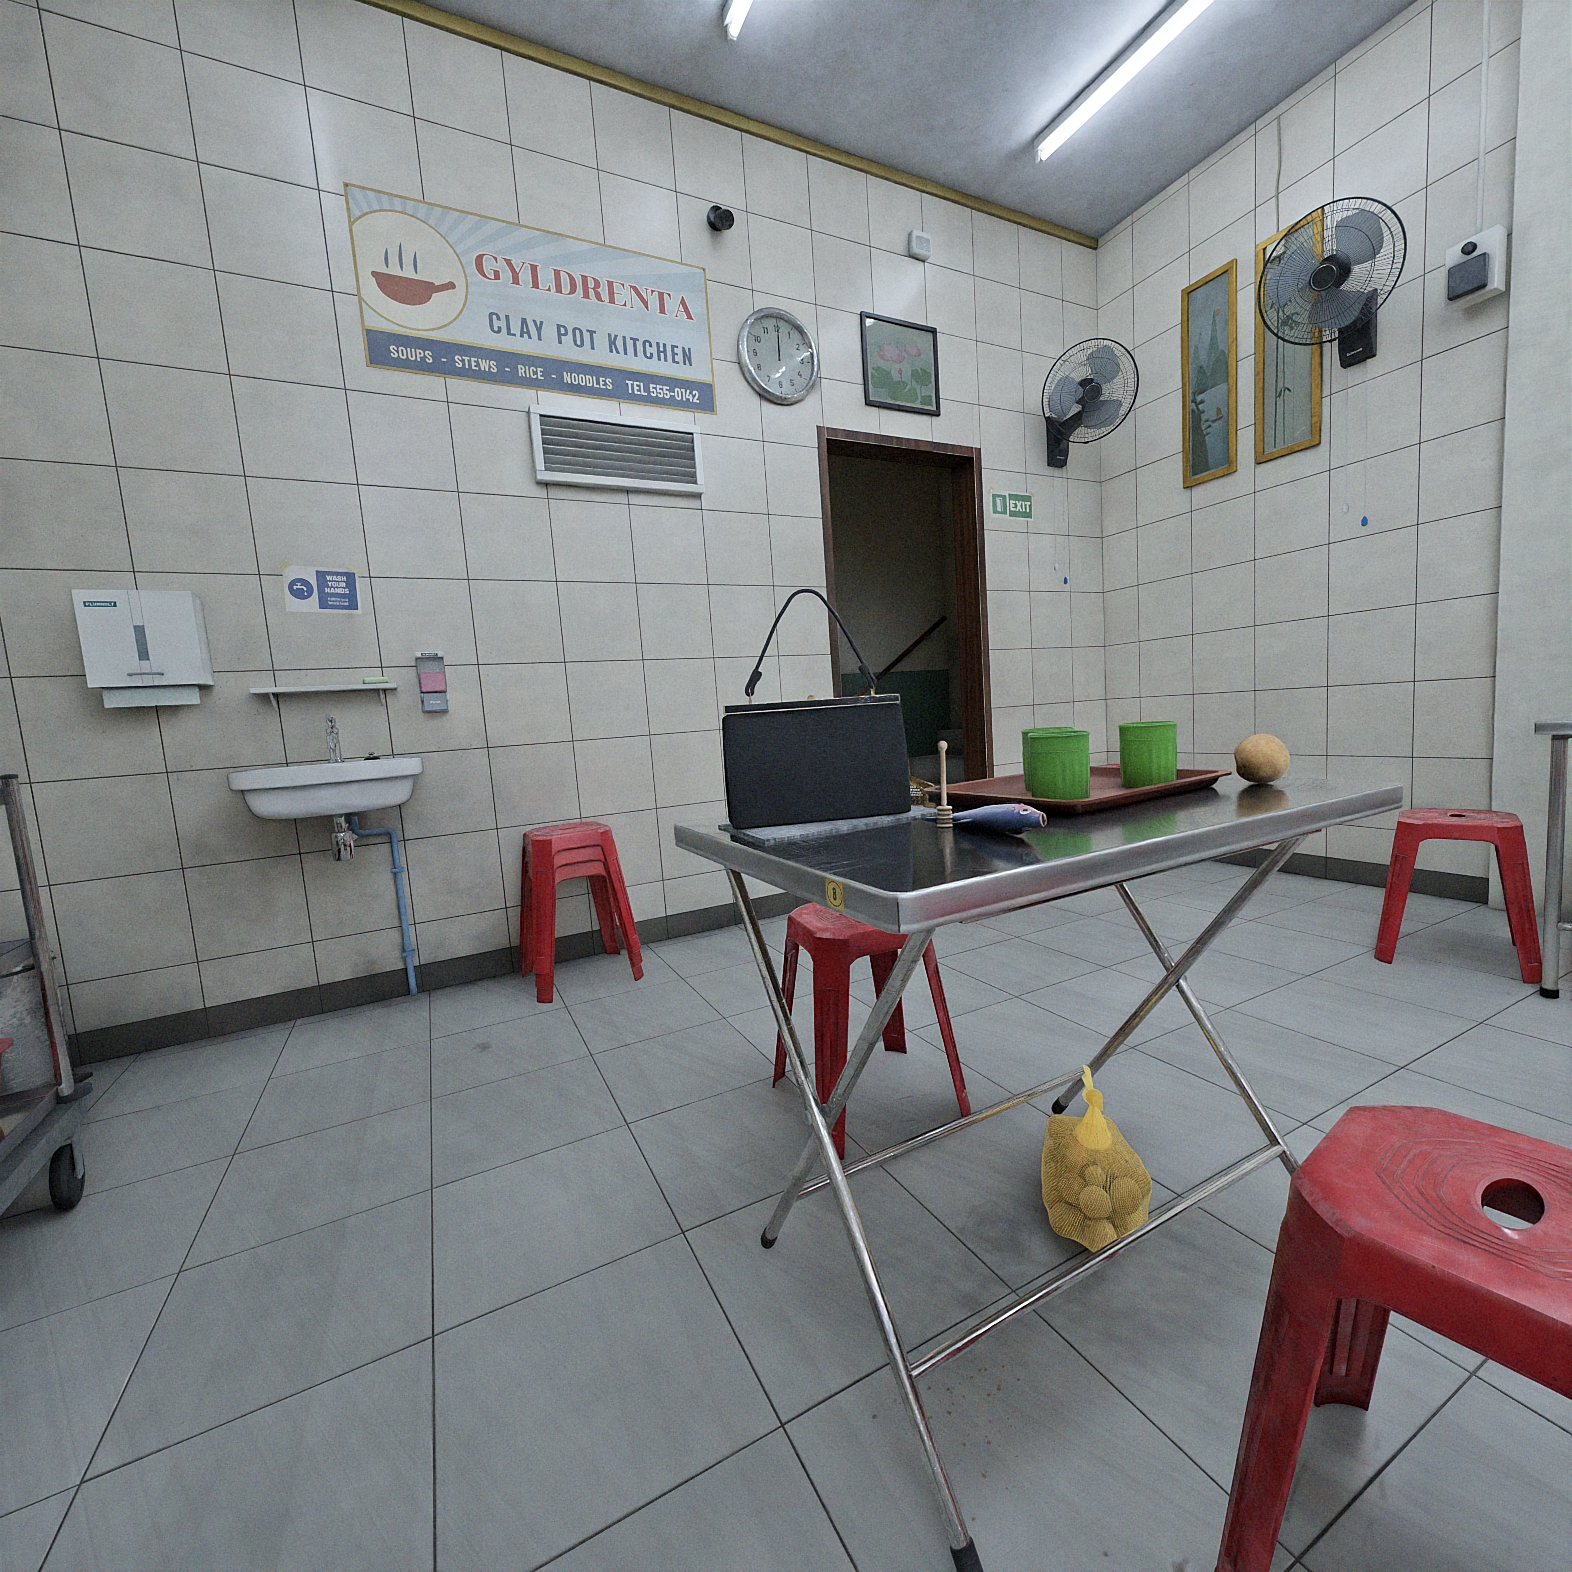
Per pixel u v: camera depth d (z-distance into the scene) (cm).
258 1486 88.8
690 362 286.8
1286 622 321.7
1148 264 360.6
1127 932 266.8
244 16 217.6
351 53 230.2
